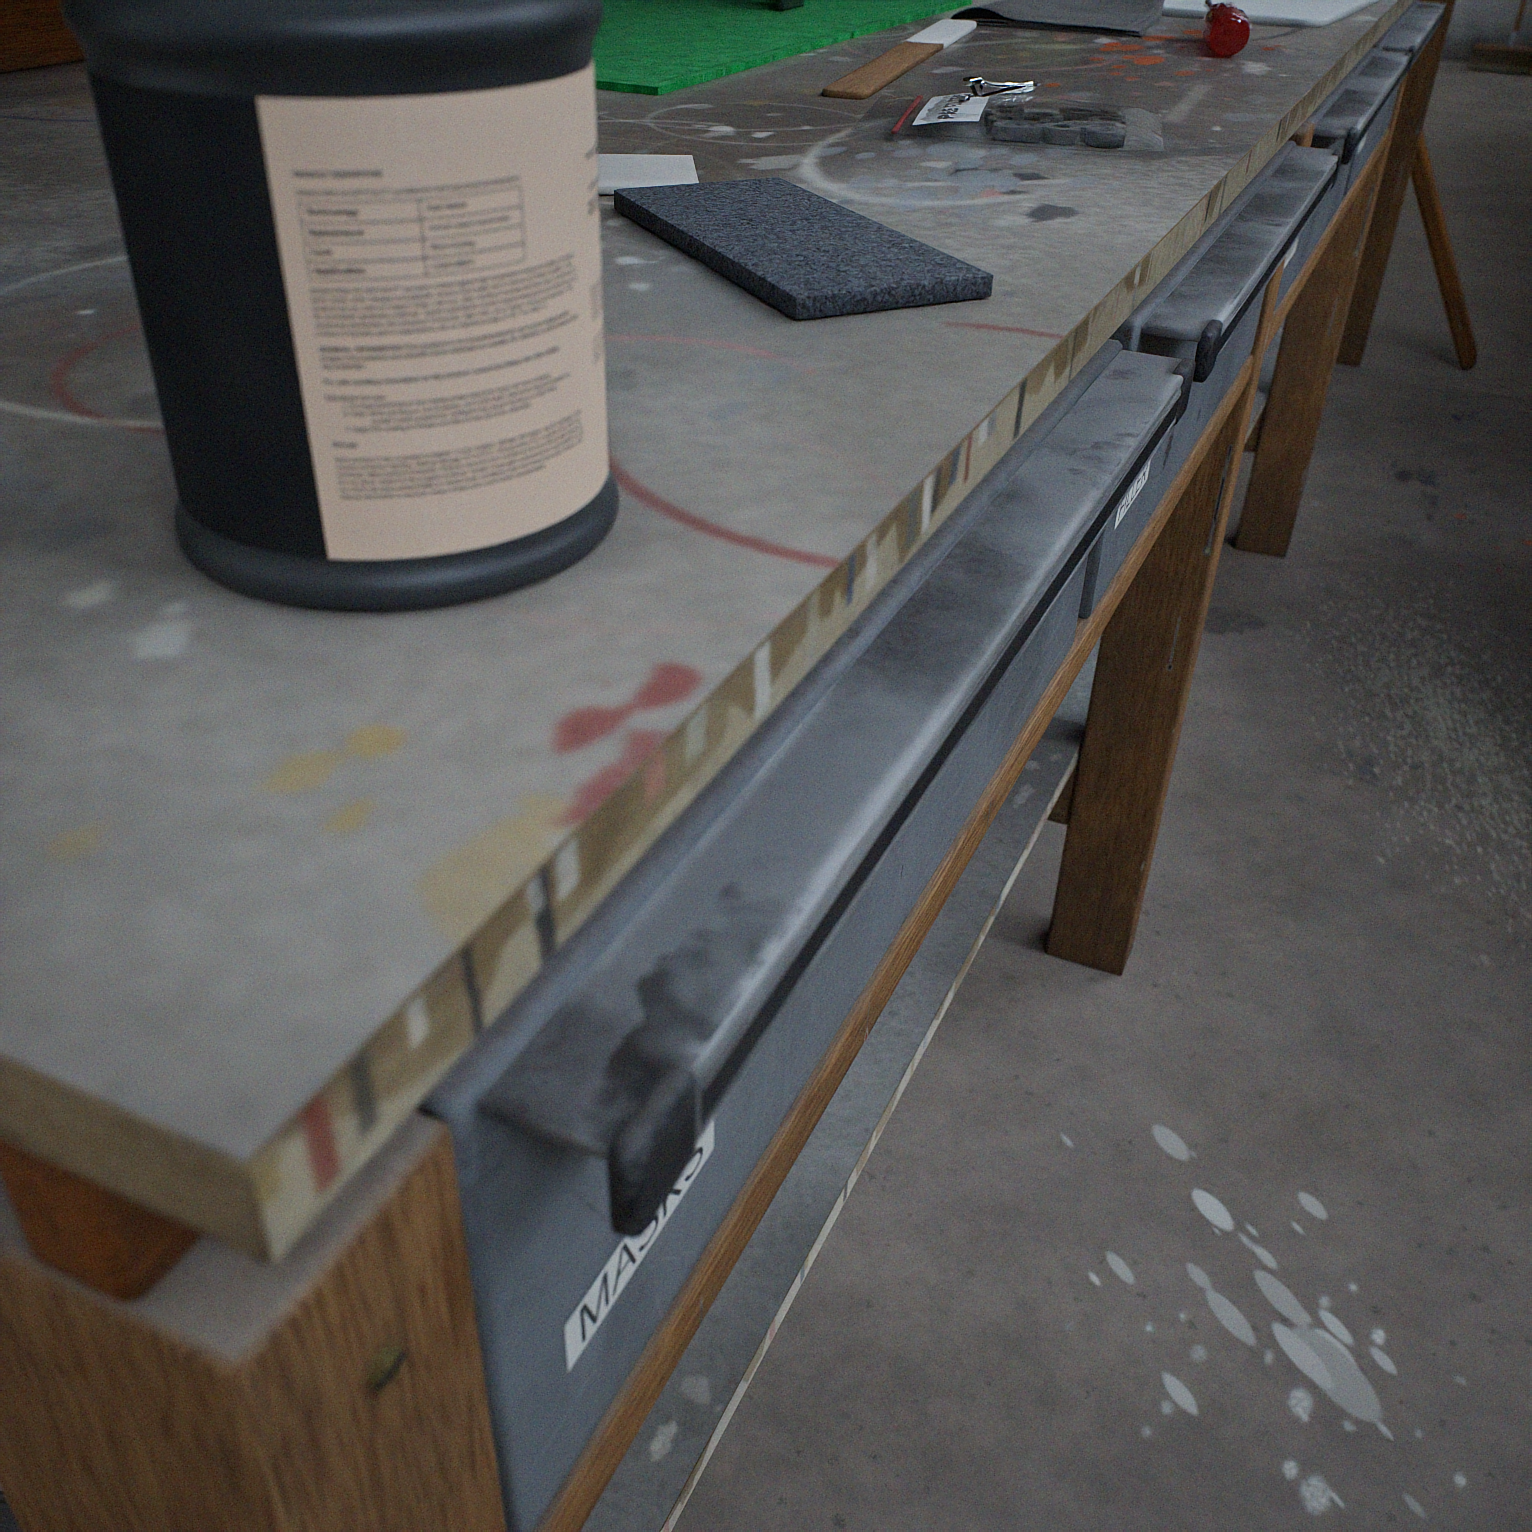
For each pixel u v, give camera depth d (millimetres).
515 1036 252
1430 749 1742
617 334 412
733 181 546
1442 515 2331
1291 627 1995
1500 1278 1111
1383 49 1400
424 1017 188
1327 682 1870
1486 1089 1276
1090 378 552
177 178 230
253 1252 170
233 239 232
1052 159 635
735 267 452
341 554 262
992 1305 1079
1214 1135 1223
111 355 385
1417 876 1531
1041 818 1190
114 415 349
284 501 257
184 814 215
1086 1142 1213
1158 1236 1135
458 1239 240
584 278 265
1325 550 2208
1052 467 479
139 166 234
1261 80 841
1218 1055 1303
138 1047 175
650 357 396
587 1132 236
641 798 232
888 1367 1034
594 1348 325
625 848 231
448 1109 238
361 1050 177
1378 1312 1083
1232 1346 1055
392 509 258
